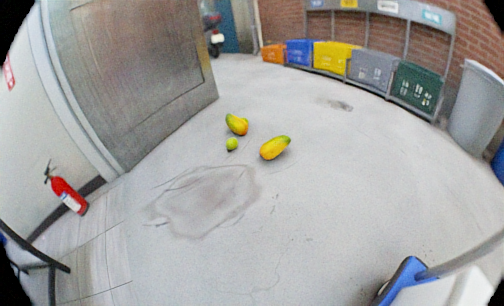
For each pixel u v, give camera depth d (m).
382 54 1.090
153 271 0.389
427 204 0.412
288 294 0.334
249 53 3.104
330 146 0.735
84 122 0.497
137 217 0.554
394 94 0.967
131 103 0.694
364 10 0.957
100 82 0.492
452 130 0.618
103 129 0.577
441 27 0.433
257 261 0.418
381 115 0.892
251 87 1.423
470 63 0.283
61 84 0.316
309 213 0.513
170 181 0.693
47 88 0.256
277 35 2.204
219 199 0.598
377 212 0.460
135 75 0.656
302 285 0.347
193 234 0.498
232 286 0.365
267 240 0.465
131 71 0.625
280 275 0.379
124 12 0.416
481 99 0.284
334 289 0.319
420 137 0.691
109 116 0.598
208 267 0.411
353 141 0.741
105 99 0.550
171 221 0.539
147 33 0.601
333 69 1.481
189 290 0.352
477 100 0.321
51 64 0.218
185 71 0.947
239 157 0.756
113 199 0.635
